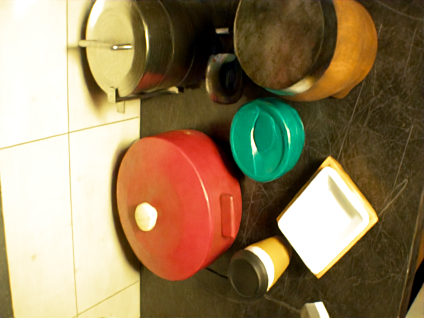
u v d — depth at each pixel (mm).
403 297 644
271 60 489
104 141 819
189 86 790
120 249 910
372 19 589
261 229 761
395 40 577
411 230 614
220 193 717
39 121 700
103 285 890
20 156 685
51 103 712
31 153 700
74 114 753
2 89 637
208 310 869
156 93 742
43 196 735
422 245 838
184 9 688
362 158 636
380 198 632
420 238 655
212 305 860
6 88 642
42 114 702
